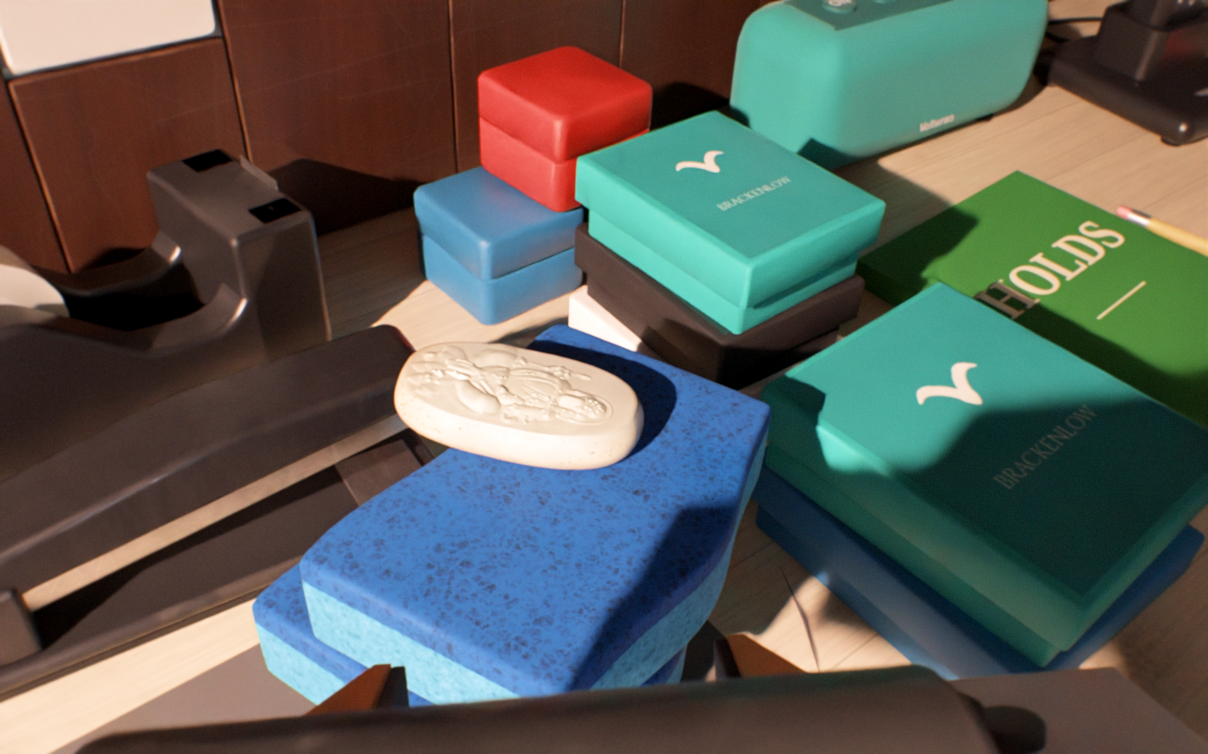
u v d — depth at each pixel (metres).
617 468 0.243
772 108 0.501
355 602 0.213
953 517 0.272
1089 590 0.257
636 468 0.243
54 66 0.353
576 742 0.063
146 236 0.403
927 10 0.510
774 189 0.342
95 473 0.275
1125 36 0.597
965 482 0.282
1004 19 0.533
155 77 0.374
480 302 0.409
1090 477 0.287
